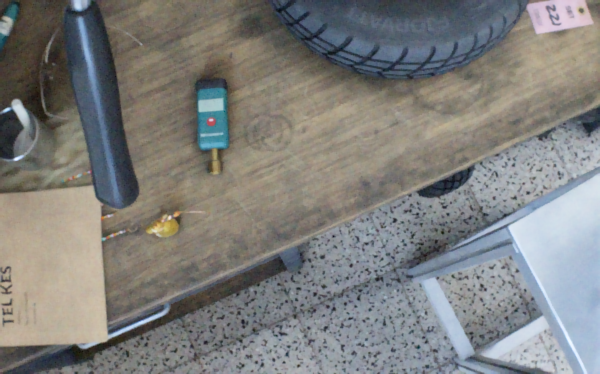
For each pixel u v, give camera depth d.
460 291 1.693
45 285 0.808
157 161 0.846
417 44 0.768
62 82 0.872
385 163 0.842
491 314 1.679
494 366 1.289
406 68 0.798
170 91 0.866
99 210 0.827
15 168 0.847
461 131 0.850
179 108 0.861
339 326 1.679
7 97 0.869
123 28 0.887
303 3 0.781
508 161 1.764
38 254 0.817
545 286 0.780
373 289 1.697
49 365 1.361
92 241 0.818
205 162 0.845
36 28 0.890
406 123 0.853
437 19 0.771
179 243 0.824
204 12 0.890
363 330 1.676
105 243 0.825
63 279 0.809
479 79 0.865
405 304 1.688
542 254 0.788
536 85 0.863
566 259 0.787
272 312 1.688
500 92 0.861
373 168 0.841
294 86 0.865
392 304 1.689
